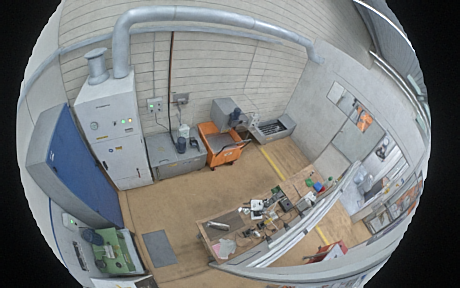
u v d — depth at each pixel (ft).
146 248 5.519
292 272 0.946
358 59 15.032
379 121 6.207
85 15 2.635
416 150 3.033
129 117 4.703
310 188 6.770
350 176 4.326
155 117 8.137
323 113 10.432
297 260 6.124
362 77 6.760
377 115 6.296
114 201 5.876
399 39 3.987
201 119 9.973
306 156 12.618
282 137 13.467
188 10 3.984
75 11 2.074
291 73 10.775
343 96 20.269
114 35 3.374
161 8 3.545
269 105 12.357
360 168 13.072
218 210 8.076
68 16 1.940
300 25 7.690
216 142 9.640
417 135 2.955
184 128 8.602
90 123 3.913
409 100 12.231
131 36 4.627
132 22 3.420
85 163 3.815
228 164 10.534
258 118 8.971
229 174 9.978
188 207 7.836
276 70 9.893
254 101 11.142
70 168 2.631
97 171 4.851
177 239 6.373
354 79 7.389
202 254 6.058
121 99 4.111
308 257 5.843
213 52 7.051
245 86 9.695
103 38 3.757
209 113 9.934
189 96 8.307
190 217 7.441
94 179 4.286
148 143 8.208
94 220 3.786
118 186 6.574
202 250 6.223
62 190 2.146
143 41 5.071
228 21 4.889
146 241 5.794
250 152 11.711
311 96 11.113
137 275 4.178
